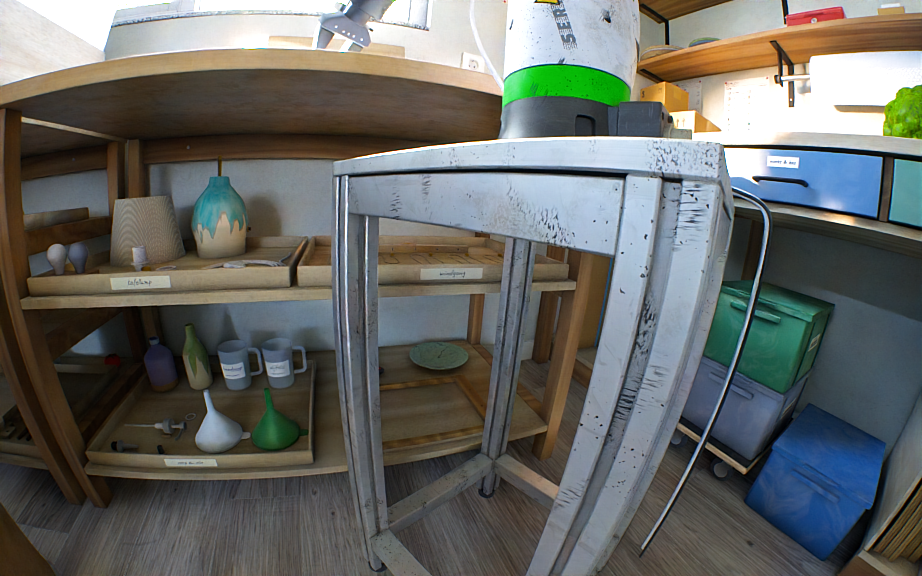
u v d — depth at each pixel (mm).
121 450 464
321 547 526
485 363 1117
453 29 965
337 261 348
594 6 225
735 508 598
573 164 145
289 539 526
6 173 234
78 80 249
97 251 721
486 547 573
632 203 128
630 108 242
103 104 349
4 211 243
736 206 603
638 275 131
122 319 806
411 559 421
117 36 556
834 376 718
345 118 709
